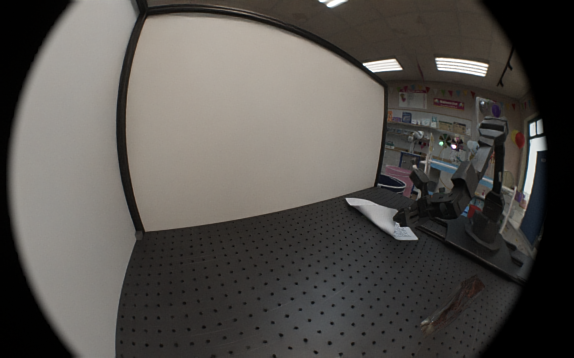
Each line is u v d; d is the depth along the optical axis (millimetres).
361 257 301
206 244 327
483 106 816
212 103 330
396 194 703
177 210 355
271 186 477
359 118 602
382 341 104
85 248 84
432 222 400
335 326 153
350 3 1001
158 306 148
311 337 139
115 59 131
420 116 2647
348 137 593
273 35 335
